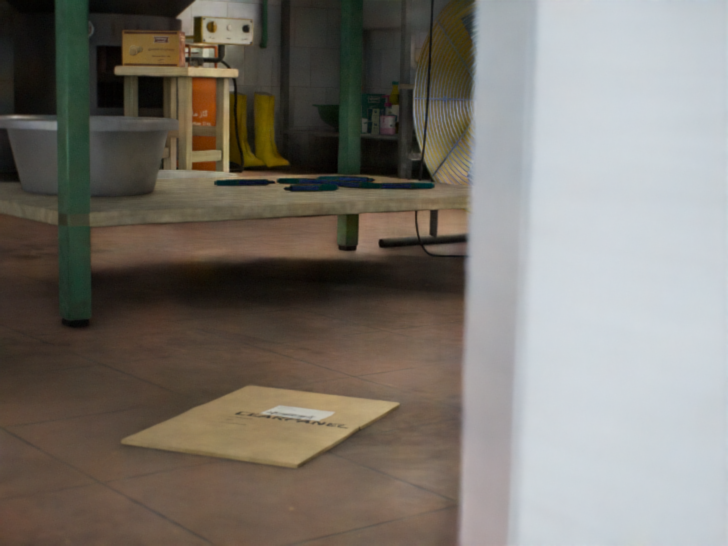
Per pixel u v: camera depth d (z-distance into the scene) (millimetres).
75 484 1273
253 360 1872
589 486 421
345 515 1197
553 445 432
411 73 6520
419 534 1150
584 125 412
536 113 428
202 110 5953
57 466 1332
